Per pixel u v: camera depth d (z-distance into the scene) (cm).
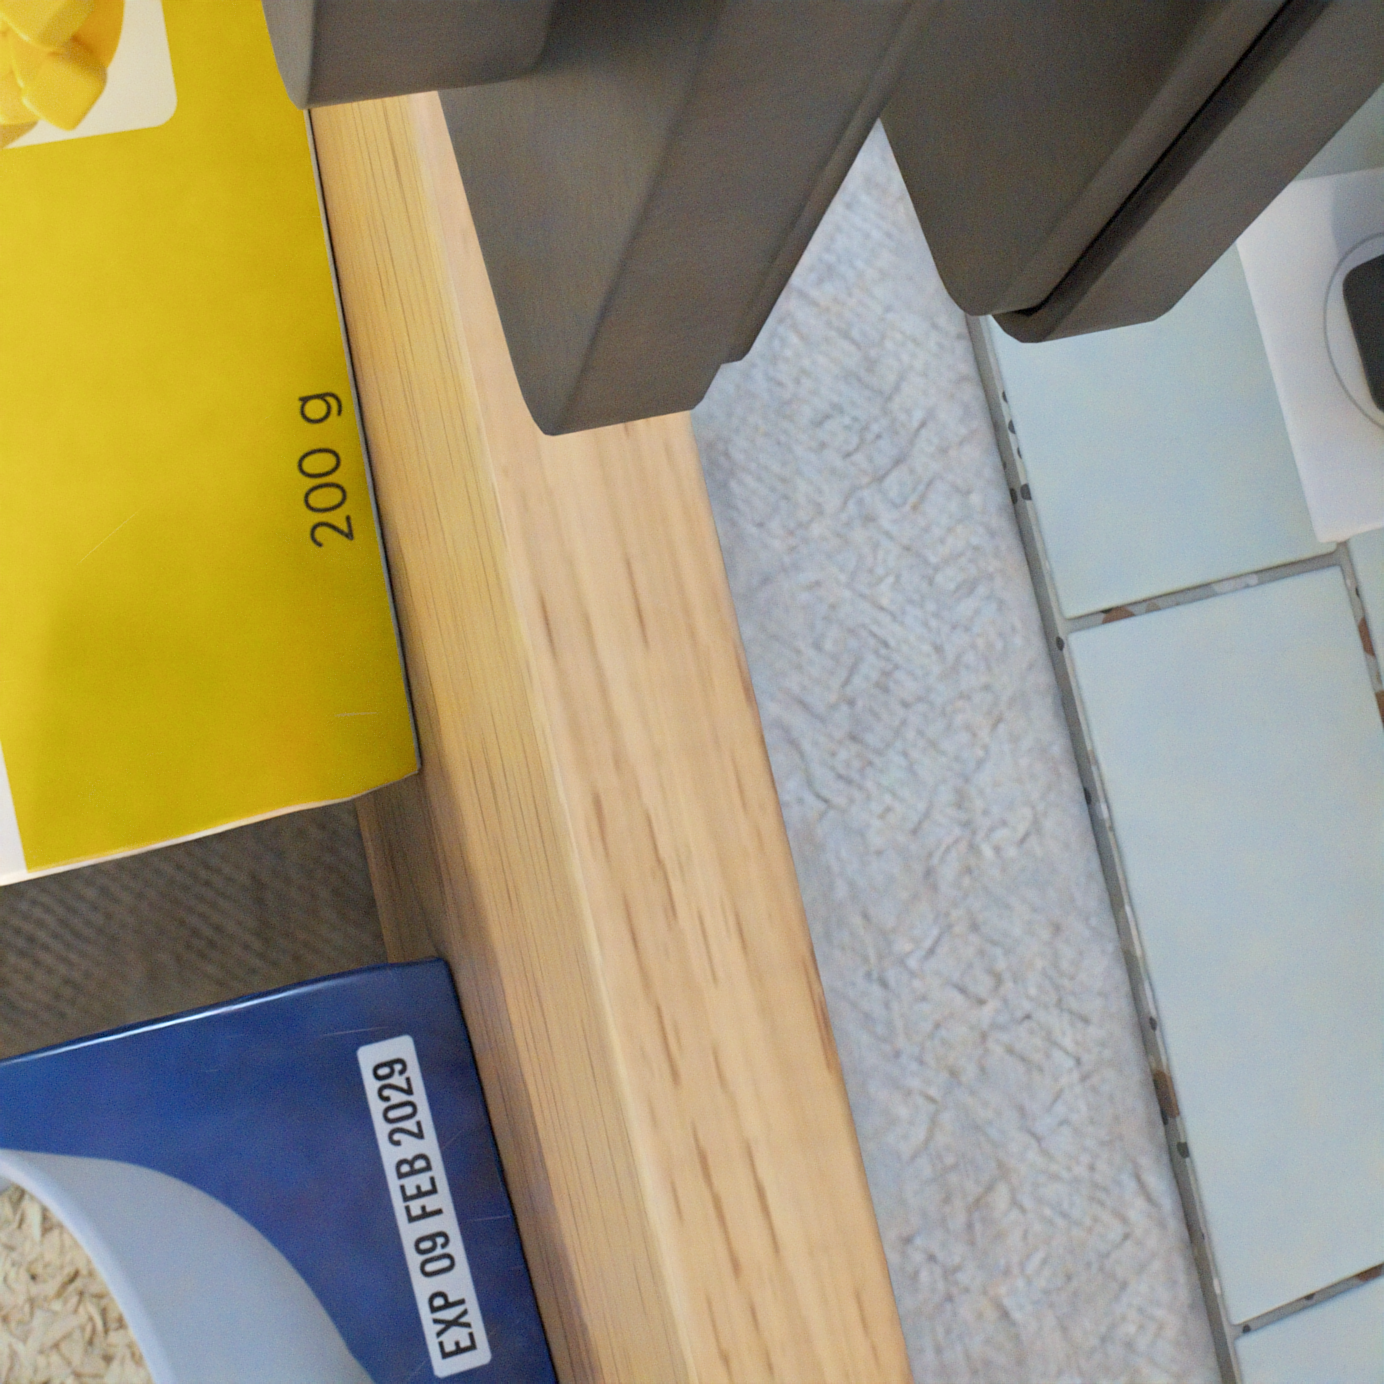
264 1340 24.3
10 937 33.7
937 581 40.0
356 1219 25.2
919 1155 37.4
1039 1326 37.3
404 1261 25.1
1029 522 40.2
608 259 5.3
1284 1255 38.2
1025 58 6.2
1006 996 38.5
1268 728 40.5
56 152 24.3
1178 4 5.3
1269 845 39.9
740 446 39.4
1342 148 44.1
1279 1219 38.3
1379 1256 38.7
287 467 25.2
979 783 39.3
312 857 35.5
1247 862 39.7
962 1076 38.0
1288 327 42.6
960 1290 37.0
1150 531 40.7
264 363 25.1
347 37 5.2
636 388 6.1
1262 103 5.4
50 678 24.2
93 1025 33.8
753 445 39.5
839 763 38.6
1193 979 38.8
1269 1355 37.6
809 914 37.8
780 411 39.8
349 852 35.7
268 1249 24.8
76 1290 24.1
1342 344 42.8
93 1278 24.2
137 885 34.5
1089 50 5.8
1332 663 41.2
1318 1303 38.3
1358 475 42.3
